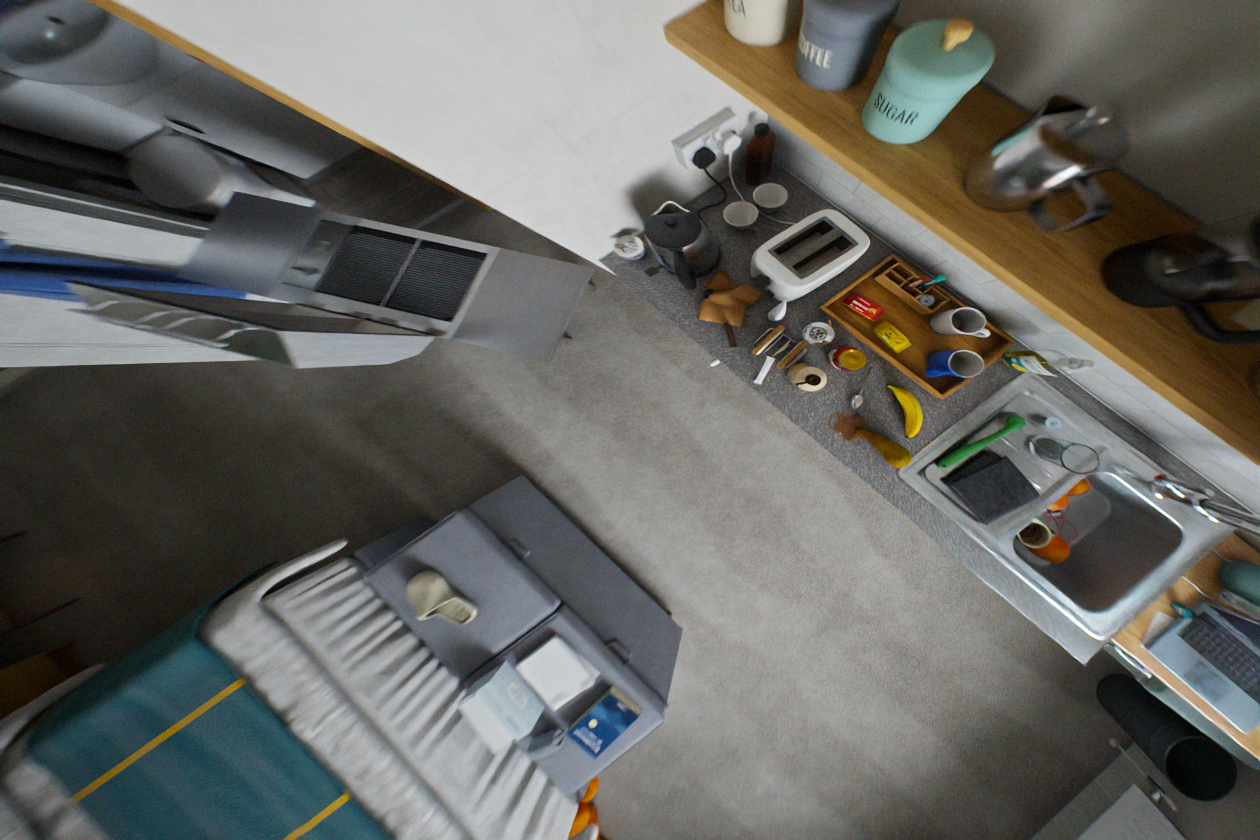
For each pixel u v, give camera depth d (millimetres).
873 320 882
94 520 1668
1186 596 923
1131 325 397
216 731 956
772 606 1588
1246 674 881
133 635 1586
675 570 1615
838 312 896
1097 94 386
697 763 1491
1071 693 1524
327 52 303
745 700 1528
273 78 297
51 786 962
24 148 1349
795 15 439
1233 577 896
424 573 1188
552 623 1181
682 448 1704
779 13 420
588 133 550
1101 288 404
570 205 674
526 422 1729
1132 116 381
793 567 1614
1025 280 406
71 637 1587
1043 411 864
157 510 1673
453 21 336
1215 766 1294
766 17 421
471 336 1068
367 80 335
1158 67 338
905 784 1474
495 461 1700
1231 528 814
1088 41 356
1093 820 1389
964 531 816
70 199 1086
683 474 1684
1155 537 850
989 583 799
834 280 919
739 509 1656
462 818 996
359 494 1679
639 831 1454
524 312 1080
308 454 1711
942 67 332
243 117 1601
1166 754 1260
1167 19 310
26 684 1436
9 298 1073
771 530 1640
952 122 441
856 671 1543
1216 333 342
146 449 1720
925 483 833
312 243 1089
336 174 1959
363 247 1125
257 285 1100
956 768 1482
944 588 1595
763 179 968
